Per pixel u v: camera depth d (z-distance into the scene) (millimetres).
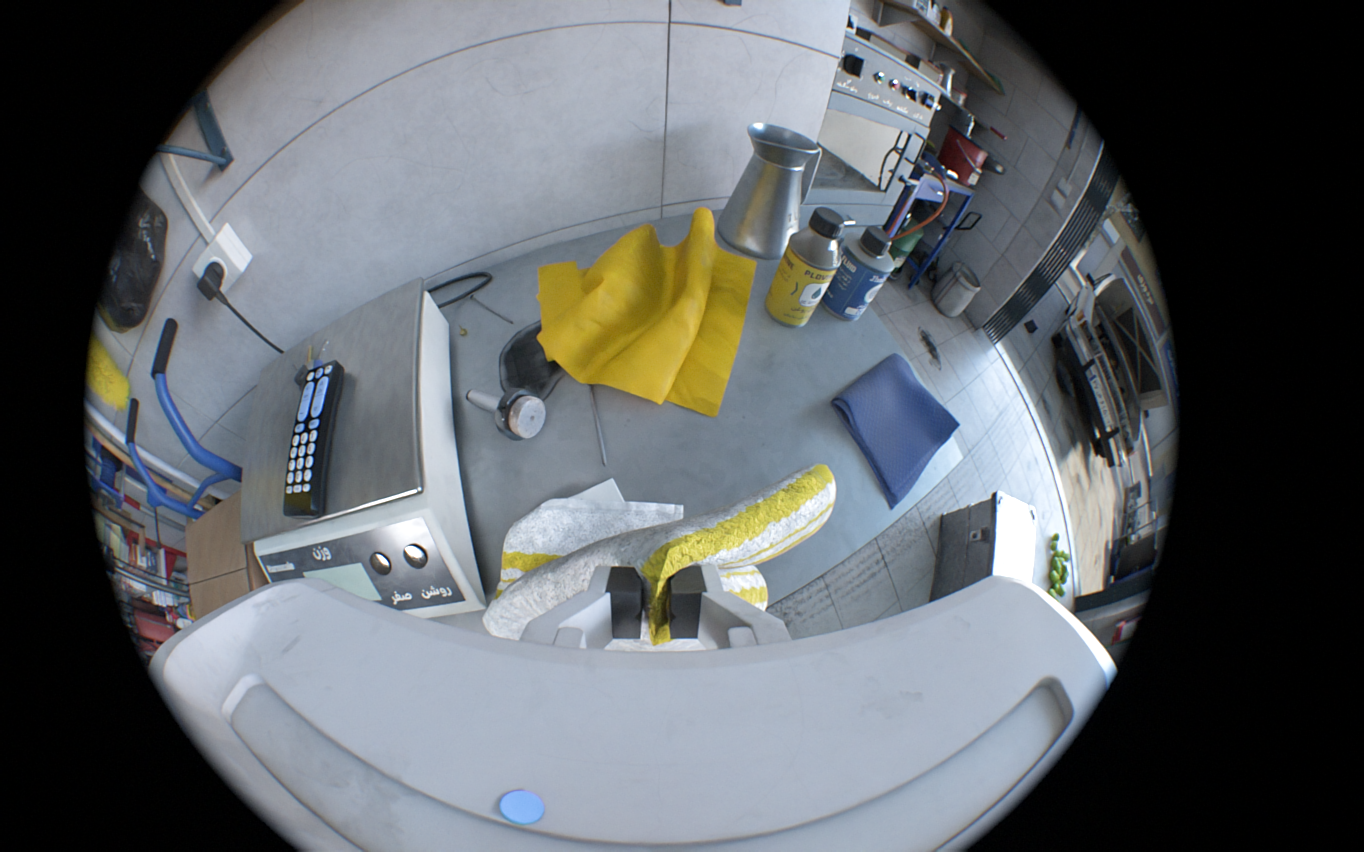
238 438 401
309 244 258
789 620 952
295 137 136
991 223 1001
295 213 212
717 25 198
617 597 85
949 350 1411
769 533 112
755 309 394
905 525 1053
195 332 189
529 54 198
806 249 288
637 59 236
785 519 116
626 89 272
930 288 1624
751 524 108
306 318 338
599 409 342
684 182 428
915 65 282
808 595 983
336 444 225
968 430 1206
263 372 267
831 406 339
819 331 382
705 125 343
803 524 125
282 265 250
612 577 92
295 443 204
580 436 331
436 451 266
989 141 653
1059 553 754
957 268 1265
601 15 173
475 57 178
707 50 234
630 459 321
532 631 65
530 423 306
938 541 1004
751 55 242
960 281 1268
